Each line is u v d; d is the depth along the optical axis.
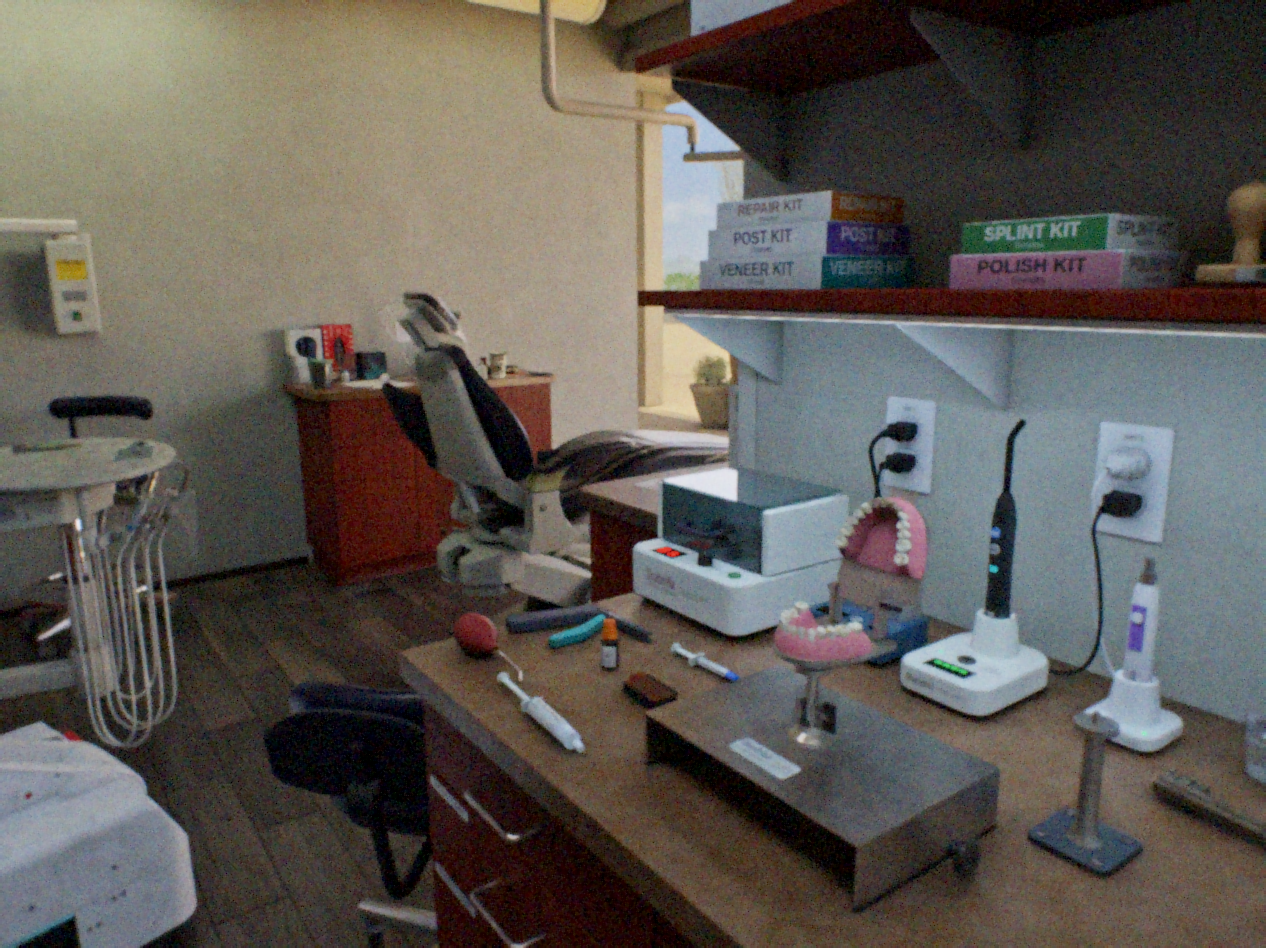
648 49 4.591
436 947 1.587
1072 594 0.957
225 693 2.896
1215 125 0.794
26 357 3.473
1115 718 0.807
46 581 3.422
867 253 0.973
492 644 0.985
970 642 0.930
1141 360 0.870
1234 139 0.784
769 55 0.975
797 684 0.812
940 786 0.647
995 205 0.973
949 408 1.052
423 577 4.024
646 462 3.228
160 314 3.718
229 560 4.035
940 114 1.013
